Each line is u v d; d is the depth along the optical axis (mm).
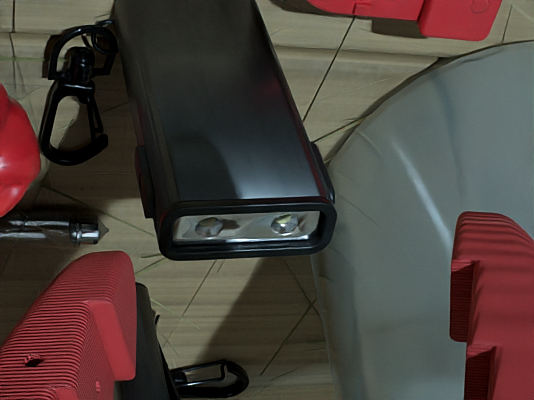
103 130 243
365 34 242
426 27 219
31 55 229
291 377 313
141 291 274
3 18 221
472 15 220
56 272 270
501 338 90
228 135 191
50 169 249
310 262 285
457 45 249
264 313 294
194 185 180
